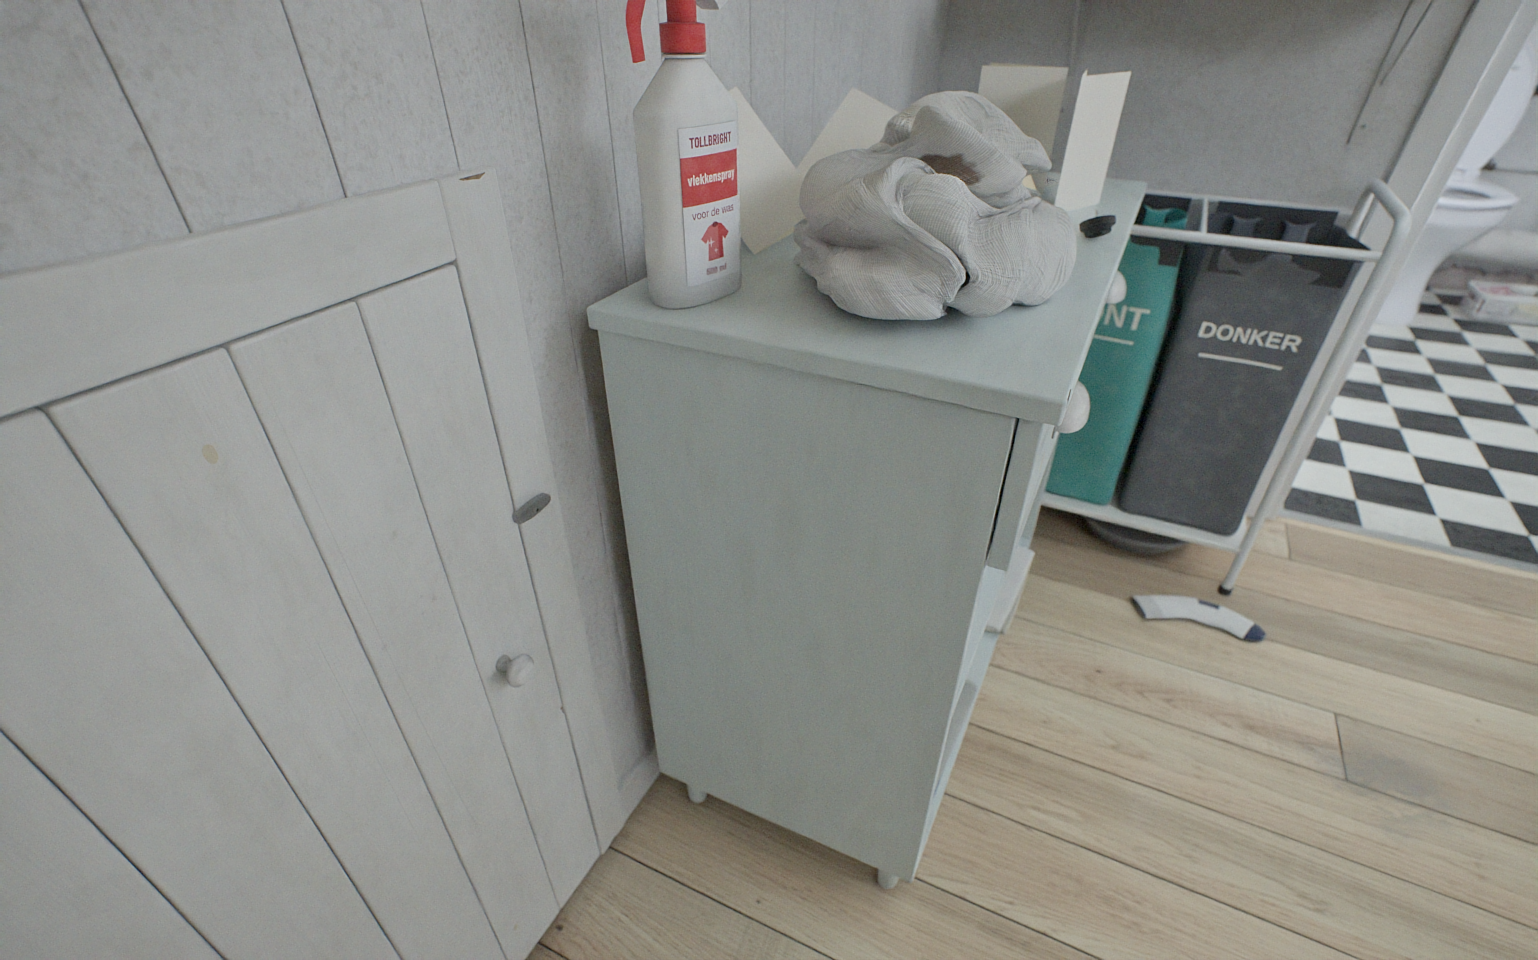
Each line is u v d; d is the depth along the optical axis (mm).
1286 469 1284
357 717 565
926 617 670
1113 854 1018
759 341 579
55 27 333
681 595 807
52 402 357
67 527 370
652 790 1097
